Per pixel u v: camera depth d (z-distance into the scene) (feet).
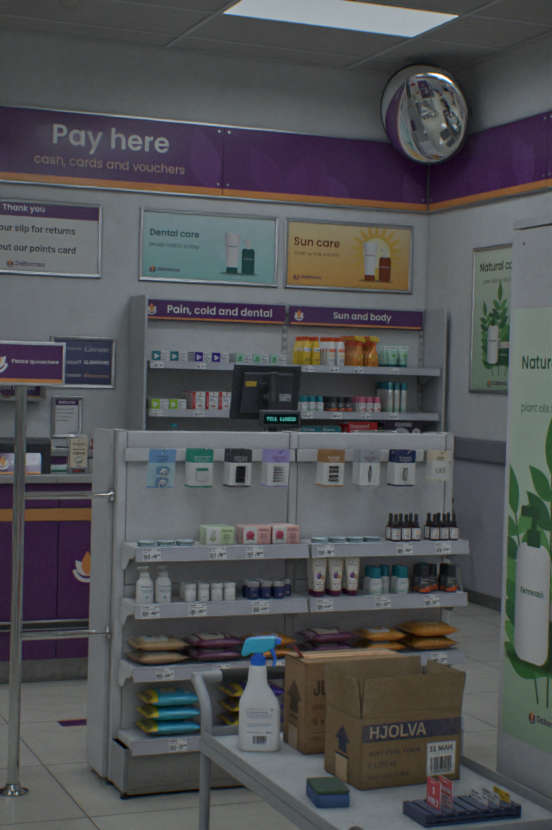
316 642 15.826
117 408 28.254
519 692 9.418
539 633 9.205
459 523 29.242
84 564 20.461
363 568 16.352
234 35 27.208
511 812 8.666
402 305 30.497
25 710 18.684
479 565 28.477
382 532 16.425
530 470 9.330
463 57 28.558
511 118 27.584
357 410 29.121
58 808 14.551
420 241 30.600
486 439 28.293
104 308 28.082
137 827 14.010
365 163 29.981
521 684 9.397
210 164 28.716
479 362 28.550
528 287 9.384
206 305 28.397
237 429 28.861
